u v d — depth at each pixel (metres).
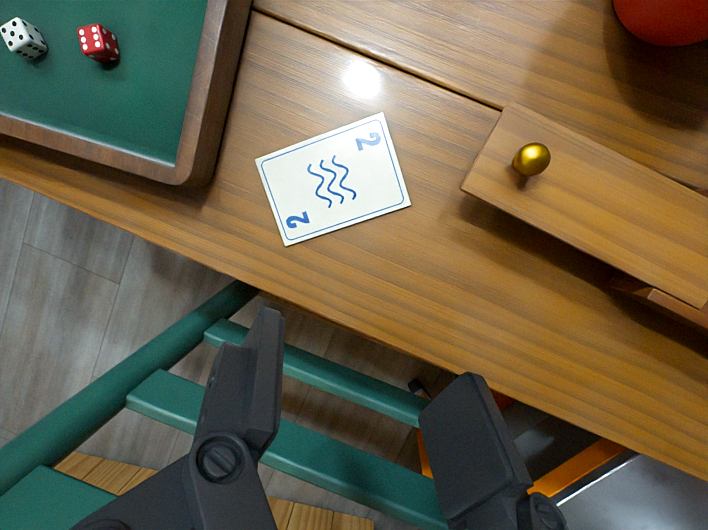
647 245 0.209
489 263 0.257
